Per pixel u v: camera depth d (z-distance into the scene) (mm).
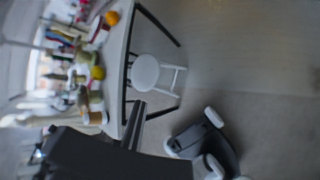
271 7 453
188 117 924
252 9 574
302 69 343
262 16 527
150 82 640
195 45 918
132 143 64
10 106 1773
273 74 516
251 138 583
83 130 1346
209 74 835
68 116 1234
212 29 818
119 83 364
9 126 944
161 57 1147
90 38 428
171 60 1068
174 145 763
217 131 622
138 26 1448
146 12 523
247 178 508
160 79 1138
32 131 1453
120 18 401
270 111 518
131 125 77
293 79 403
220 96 771
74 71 537
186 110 941
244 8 619
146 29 1333
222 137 596
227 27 735
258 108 581
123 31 367
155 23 634
